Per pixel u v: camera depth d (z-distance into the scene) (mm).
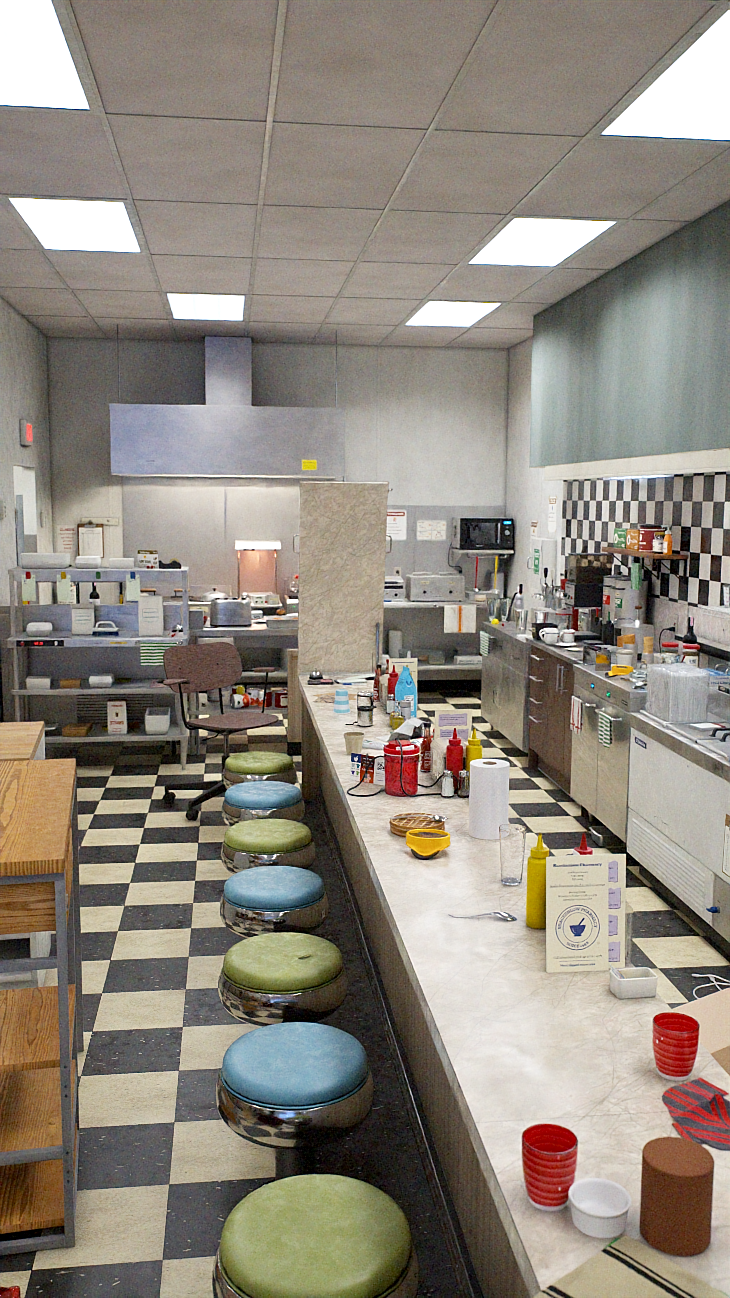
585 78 3797
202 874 5527
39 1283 2657
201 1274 2690
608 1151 1866
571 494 8675
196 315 8792
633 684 5719
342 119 4221
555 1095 2039
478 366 10542
